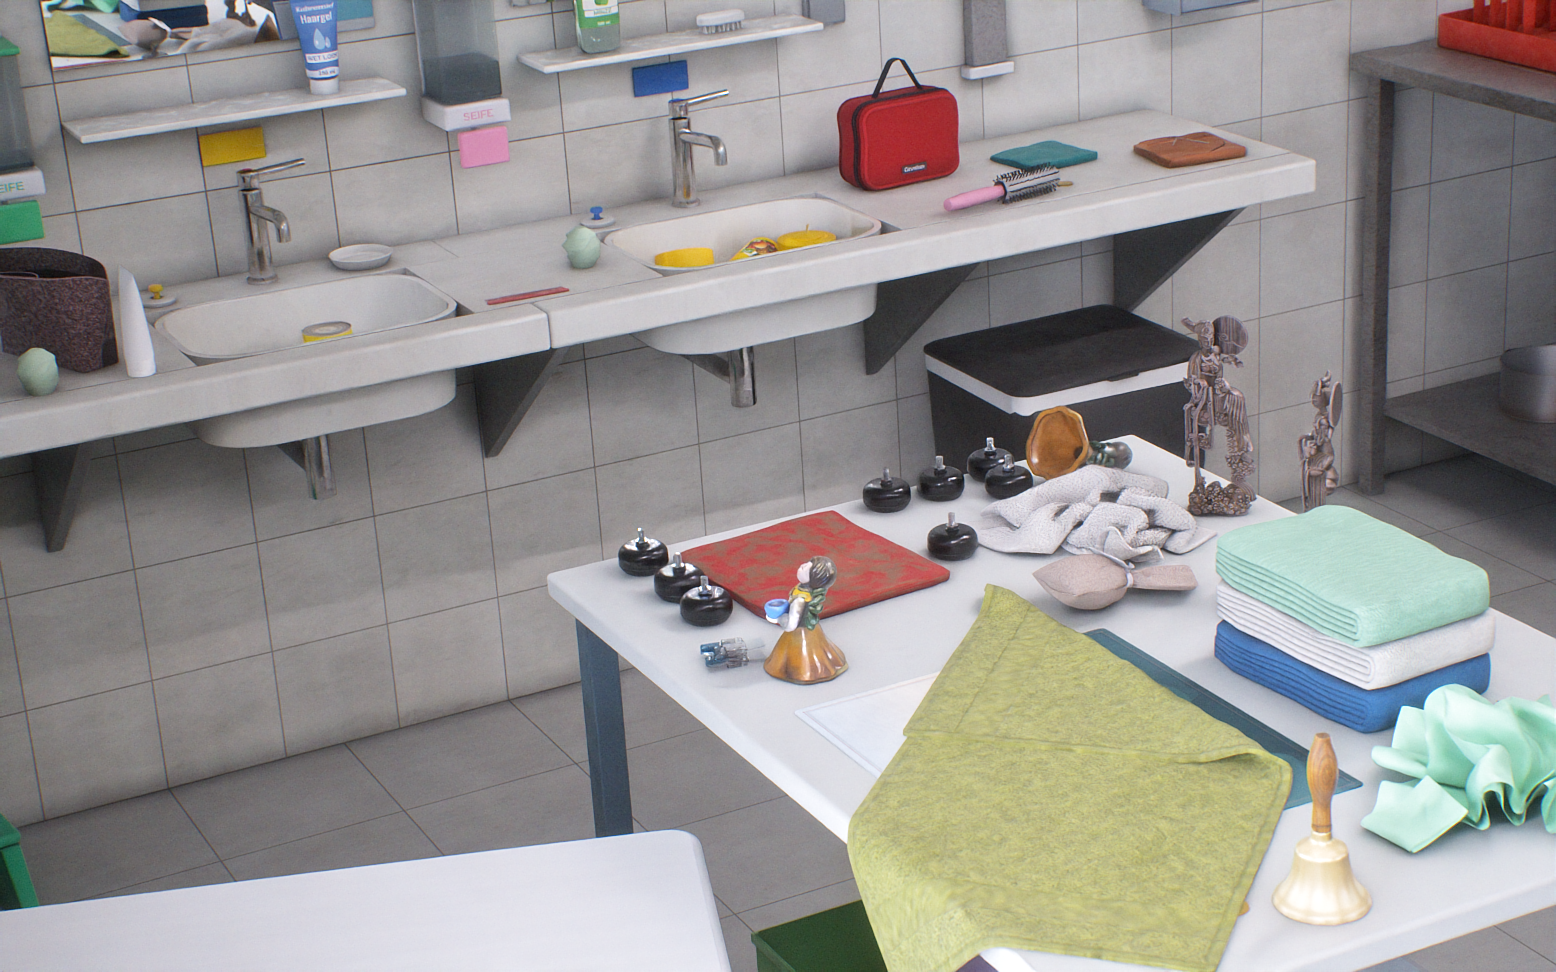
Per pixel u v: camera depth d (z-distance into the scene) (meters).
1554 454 5.223
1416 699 2.700
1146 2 5.055
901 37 4.863
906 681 2.863
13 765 4.521
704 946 2.673
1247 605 2.799
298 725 4.732
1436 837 2.472
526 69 4.559
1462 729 2.529
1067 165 4.778
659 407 4.865
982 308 5.115
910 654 2.928
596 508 4.869
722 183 4.788
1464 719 2.526
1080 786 2.615
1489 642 2.729
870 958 3.424
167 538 4.521
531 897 2.782
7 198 4.129
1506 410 5.426
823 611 3.019
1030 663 2.868
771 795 4.506
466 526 4.762
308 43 4.304
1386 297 5.447
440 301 4.265
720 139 4.524
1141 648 2.911
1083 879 2.452
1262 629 2.792
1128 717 2.736
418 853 4.390
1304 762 2.647
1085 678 2.826
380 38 4.430
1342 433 5.606
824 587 2.869
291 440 4.115
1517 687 2.778
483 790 4.582
